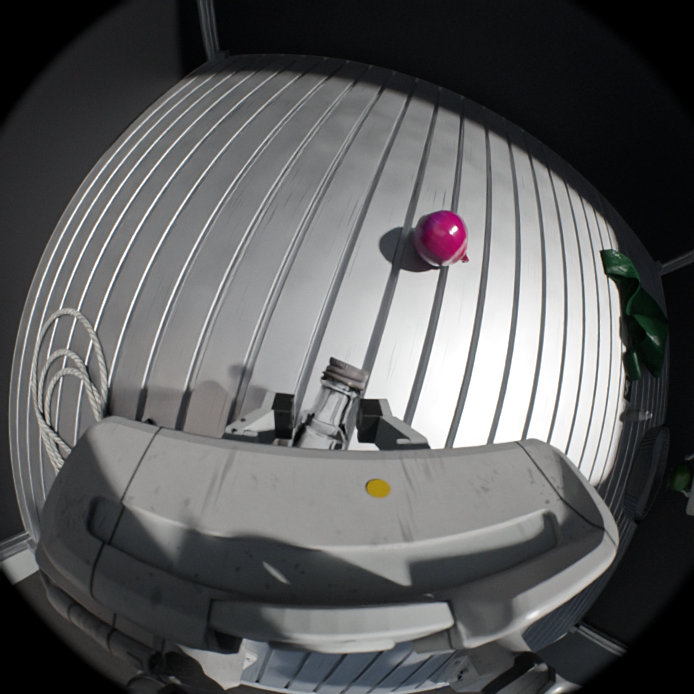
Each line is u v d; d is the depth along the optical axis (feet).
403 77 1.207
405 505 0.219
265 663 0.596
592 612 0.706
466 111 1.210
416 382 0.924
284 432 0.400
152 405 0.755
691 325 0.971
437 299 0.981
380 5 0.616
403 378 0.880
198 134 0.936
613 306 1.131
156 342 0.796
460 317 0.941
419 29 0.772
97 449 0.193
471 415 0.892
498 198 1.078
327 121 1.025
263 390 0.819
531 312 0.996
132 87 0.668
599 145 0.955
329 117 1.032
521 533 0.181
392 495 0.229
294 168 0.954
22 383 0.609
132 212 0.837
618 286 1.185
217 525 0.171
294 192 0.935
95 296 0.766
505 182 1.113
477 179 1.079
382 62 1.158
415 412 0.869
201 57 0.978
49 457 0.599
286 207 0.920
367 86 1.128
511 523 0.194
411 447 0.330
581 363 1.026
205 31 0.717
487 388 0.915
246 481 0.223
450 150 1.092
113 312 0.774
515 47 0.618
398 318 0.908
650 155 0.600
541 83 0.799
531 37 0.458
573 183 1.280
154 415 0.751
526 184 1.146
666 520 0.613
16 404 0.573
